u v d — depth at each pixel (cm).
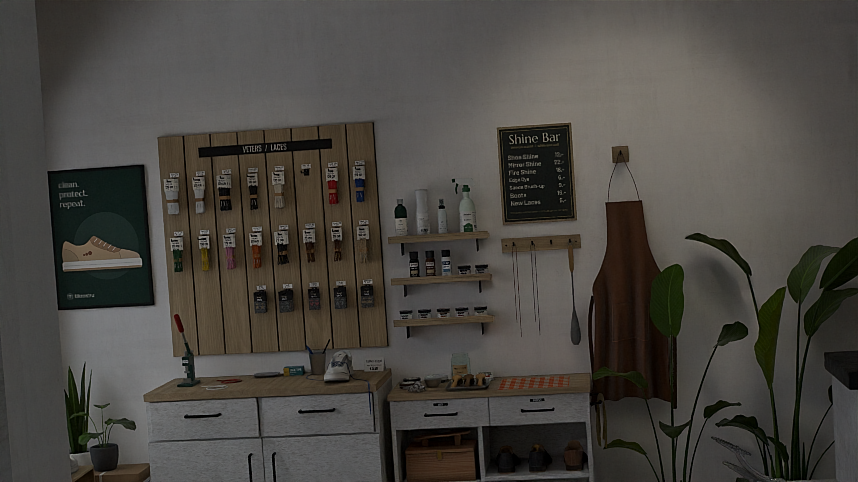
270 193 607.8
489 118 596.9
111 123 616.8
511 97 595.3
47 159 621.2
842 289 583.3
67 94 618.4
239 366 615.9
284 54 605.9
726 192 586.8
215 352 614.6
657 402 595.0
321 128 603.6
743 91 583.7
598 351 590.1
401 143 602.0
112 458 584.4
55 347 143.3
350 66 602.8
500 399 566.4
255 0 606.1
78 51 616.8
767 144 583.7
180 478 576.2
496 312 601.1
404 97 600.7
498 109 596.2
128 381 622.3
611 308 590.2
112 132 616.9
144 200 615.3
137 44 613.4
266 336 611.5
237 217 610.1
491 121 596.9
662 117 588.2
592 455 563.8
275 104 607.6
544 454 575.4
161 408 575.6
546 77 593.1
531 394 563.4
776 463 567.0
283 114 607.4
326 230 605.8
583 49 590.6
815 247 569.2
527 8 592.4
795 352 587.0
